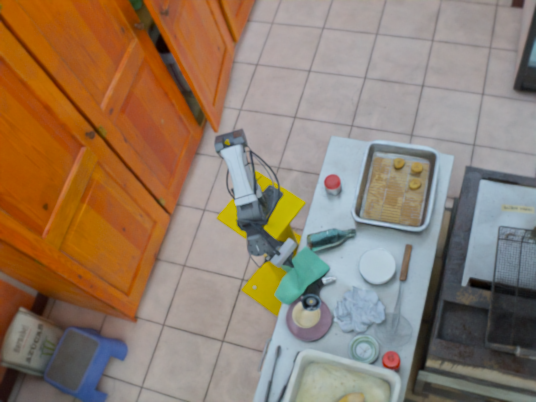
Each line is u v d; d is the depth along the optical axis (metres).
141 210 2.870
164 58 3.152
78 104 2.219
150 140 2.803
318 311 1.929
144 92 2.666
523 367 1.653
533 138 3.055
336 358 1.815
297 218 3.132
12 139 1.922
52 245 2.231
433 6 3.532
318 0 3.722
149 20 2.696
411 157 2.124
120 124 2.542
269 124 3.406
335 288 2.010
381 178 2.138
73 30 2.106
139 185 2.779
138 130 2.681
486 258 1.926
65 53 2.101
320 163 3.239
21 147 1.971
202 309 3.026
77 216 2.366
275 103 3.458
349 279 2.014
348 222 2.099
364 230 2.075
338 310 1.969
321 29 3.620
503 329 1.759
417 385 2.354
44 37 1.963
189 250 3.177
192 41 2.880
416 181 2.056
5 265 2.525
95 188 2.443
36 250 2.144
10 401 3.017
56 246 2.256
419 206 2.041
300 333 1.963
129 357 2.995
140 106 2.657
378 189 2.122
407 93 3.315
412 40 3.457
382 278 1.943
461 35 3.406
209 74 3.144
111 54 2.363
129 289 2.890
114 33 2.353
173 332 3.005
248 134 3.406
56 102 2.094
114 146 2.513
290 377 1.917
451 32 3.428
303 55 3.563
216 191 3.293
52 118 2.111
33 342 2.827
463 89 3.256
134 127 2.644
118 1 2.326
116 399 2.916
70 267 2.369
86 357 2.804
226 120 3.476
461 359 1.697
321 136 3.307
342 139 2.241
